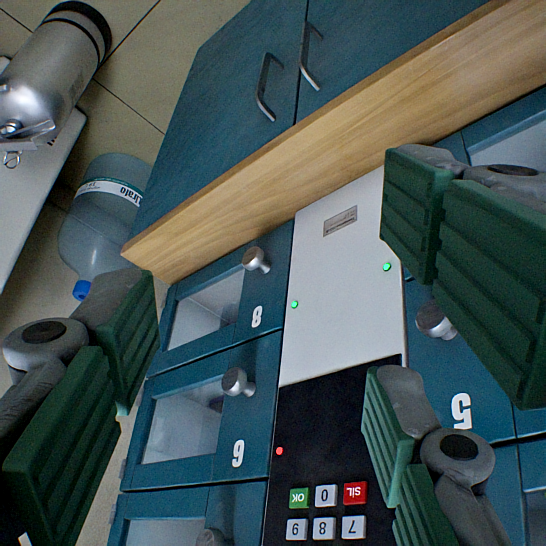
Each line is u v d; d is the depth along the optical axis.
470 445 0.094
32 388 0.069
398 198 0.093
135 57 1.267
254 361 0.578
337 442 0.436
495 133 0.473
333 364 0.487
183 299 0.800
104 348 0.088
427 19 0.484
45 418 0.063
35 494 0.056
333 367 0.485
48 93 0.968
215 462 0.541
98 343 0.088
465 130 0.506
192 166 0.757
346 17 0.629
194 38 1.208
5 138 0.940
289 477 0.455
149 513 0.581
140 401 0.719
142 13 1.158
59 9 1.101
